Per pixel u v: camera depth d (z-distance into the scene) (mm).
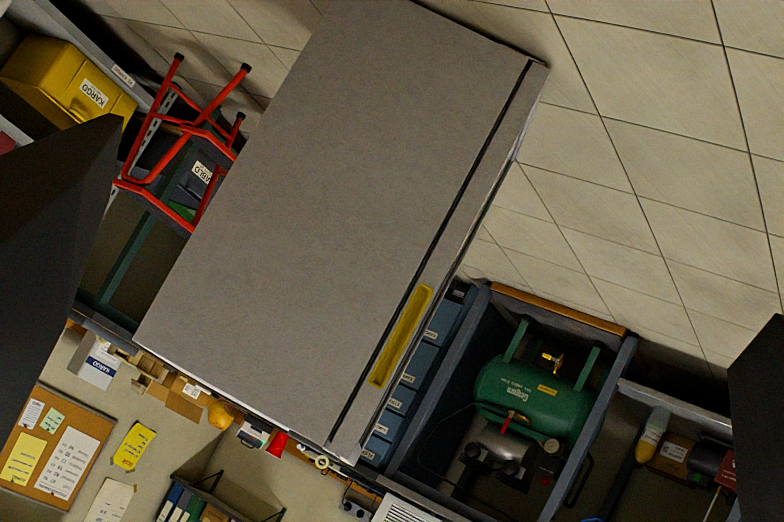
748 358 101
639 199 2220
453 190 1776
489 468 3525
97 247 3685
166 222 2942
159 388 3719
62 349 3677
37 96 3187
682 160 1929
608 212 2391
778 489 89
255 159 1783
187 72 3085
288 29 2345
